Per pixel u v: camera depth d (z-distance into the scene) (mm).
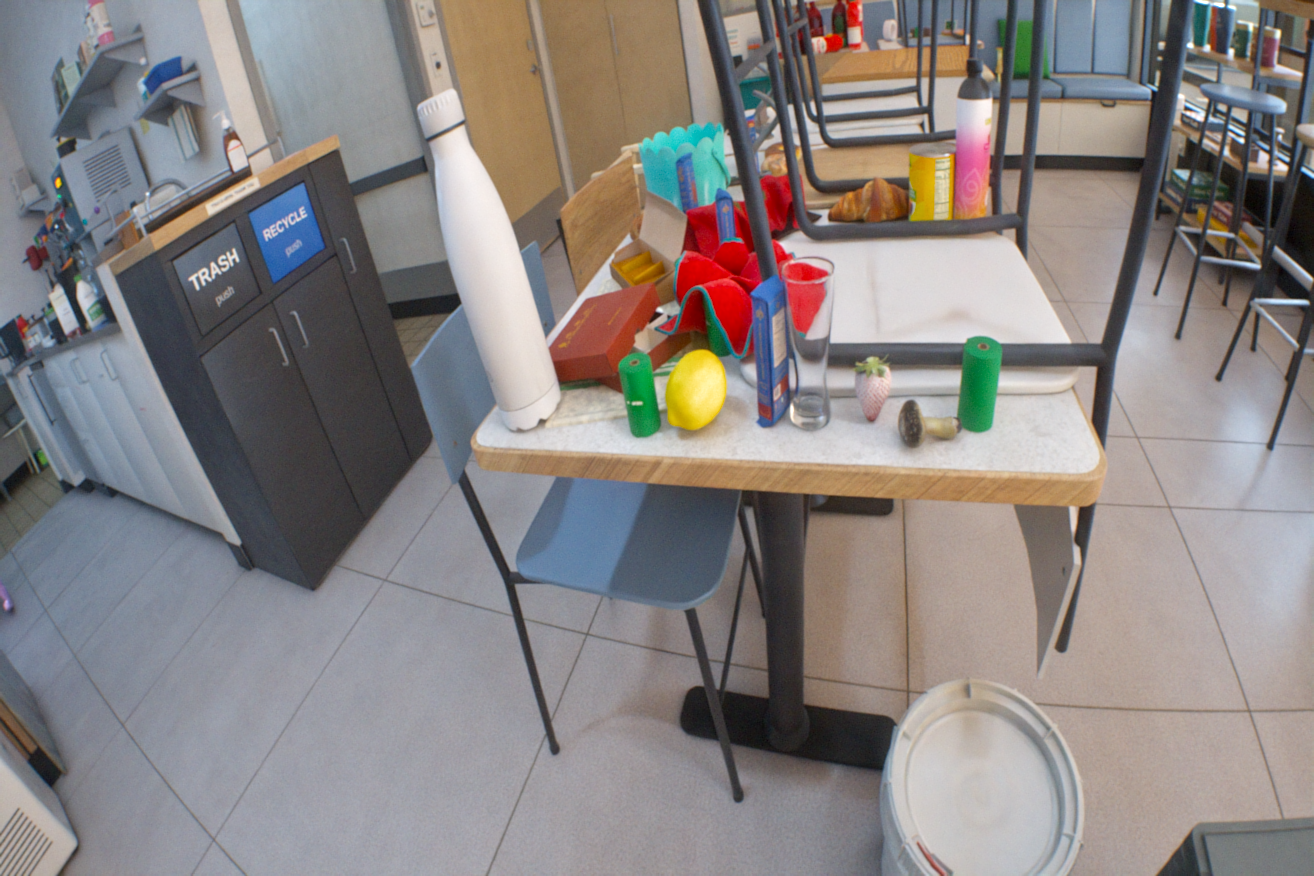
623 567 871
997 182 819
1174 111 312
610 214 1418
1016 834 620
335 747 1275
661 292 783
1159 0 2488
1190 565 1017
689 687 1216
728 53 437
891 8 3386
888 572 1299
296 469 1669
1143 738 817
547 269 3601
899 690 1078
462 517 1868
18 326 2614
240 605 1780
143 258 1239
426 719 1295
